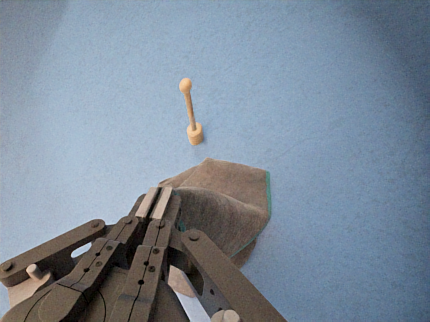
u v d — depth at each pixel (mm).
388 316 204
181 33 327
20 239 432
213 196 189
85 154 383
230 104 286
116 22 384
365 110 226
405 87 215
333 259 225
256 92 273
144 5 362
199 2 320
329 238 228
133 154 341
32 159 442
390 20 225
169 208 126
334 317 220
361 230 218
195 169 287
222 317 74
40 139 438
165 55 335
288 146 253
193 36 318
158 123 328
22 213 438
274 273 246
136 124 344
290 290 238
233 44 292
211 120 294
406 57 217
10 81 503
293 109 254
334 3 248
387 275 207
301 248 237
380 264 210
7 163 476
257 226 237
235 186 267
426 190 202
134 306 66
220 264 82
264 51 274
